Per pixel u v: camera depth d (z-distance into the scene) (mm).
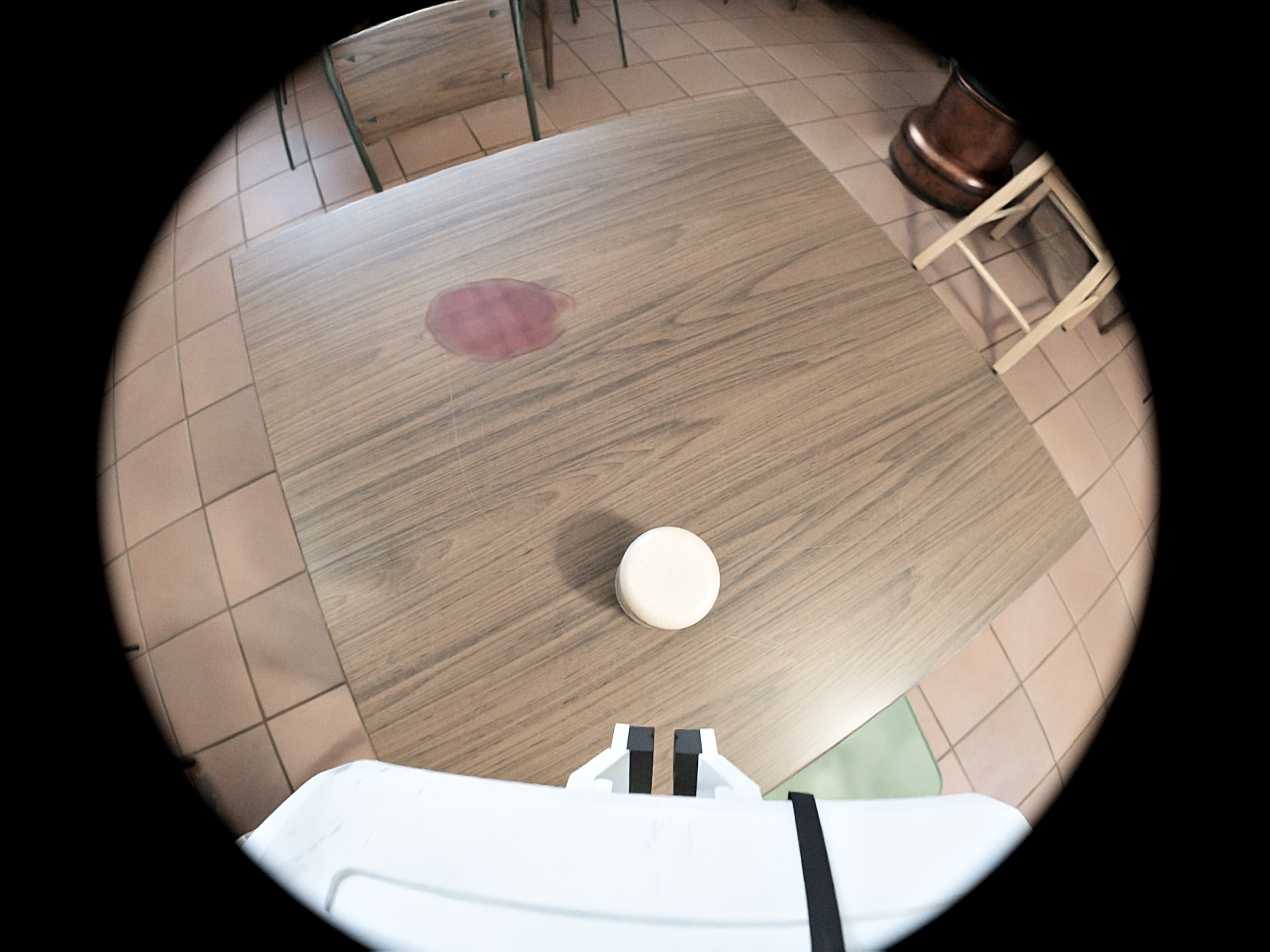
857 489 475
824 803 116
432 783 120
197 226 1406
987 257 1644
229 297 1324
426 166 1539
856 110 1856
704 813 113
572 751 382
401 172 1524
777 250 564
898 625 436
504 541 430
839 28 2139
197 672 1003
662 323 516
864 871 92
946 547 464
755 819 111
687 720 397
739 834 106
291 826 94
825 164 1707
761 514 458
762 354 515
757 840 104
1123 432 1465
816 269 560
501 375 481
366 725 373
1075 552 1296
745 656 417
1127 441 1456
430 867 93
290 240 515
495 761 374
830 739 400
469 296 506
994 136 1370
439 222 536
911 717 683
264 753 969
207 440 1181
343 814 105
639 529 444
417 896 87
